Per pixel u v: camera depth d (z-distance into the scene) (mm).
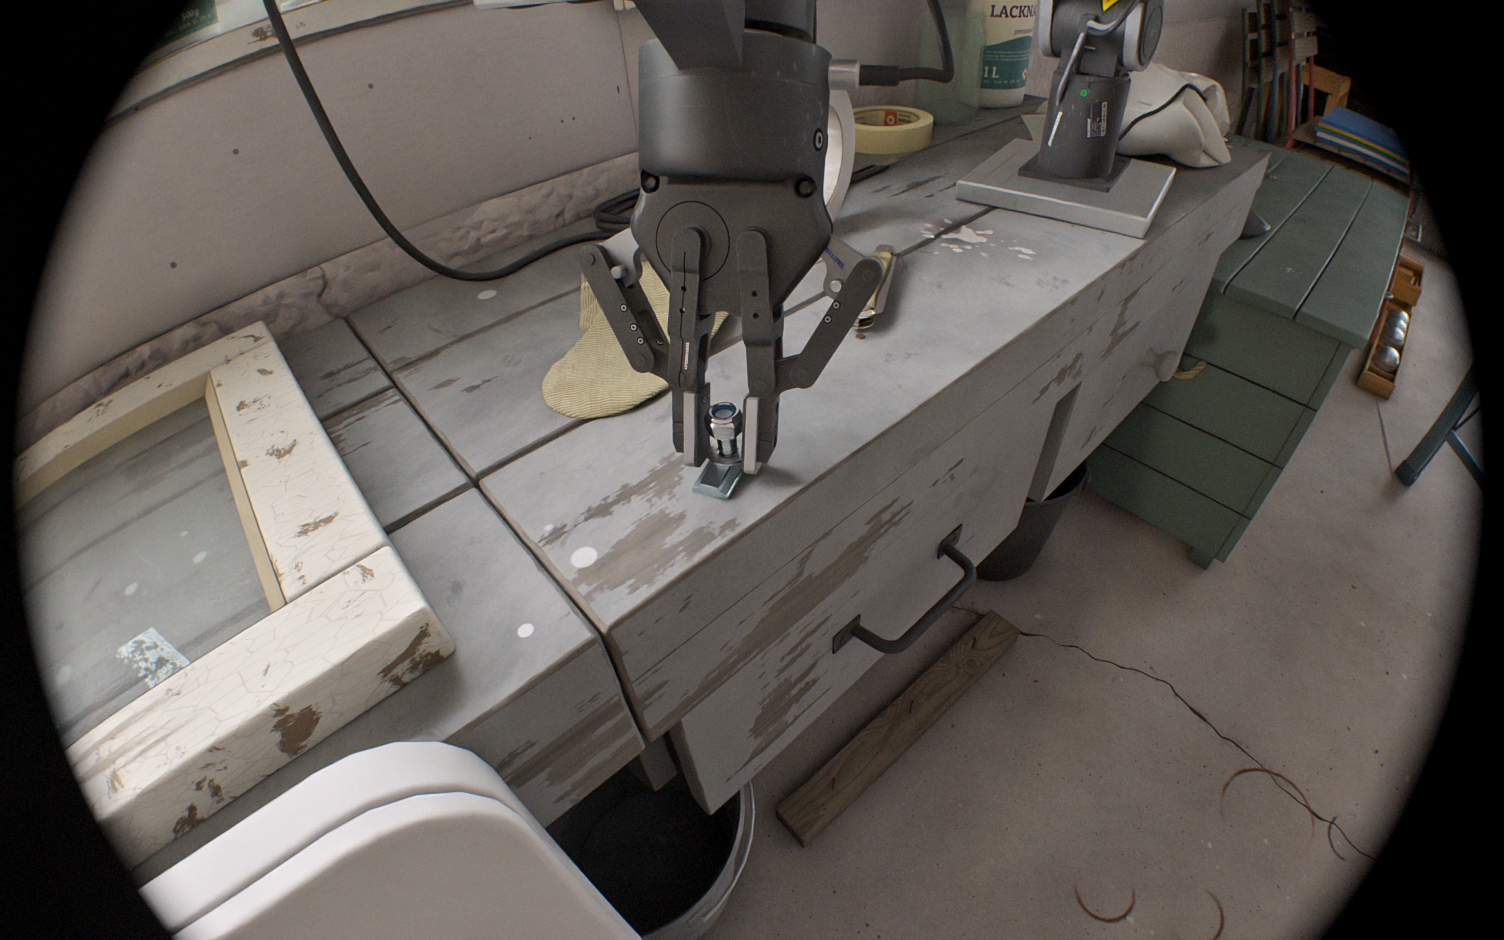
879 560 432
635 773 471
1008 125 719
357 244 463
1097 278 432
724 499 297
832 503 323
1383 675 939
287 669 208
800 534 316
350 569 241
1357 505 1220
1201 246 605
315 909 158
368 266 478
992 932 762
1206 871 777
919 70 224
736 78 208
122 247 354
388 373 410
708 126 215
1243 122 1399
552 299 462
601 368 379
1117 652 1040
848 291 251
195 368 375
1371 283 849
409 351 421
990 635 1047
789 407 346
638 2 173
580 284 474
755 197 246
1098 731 944
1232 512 1030
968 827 863
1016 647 1065
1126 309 518
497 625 254
